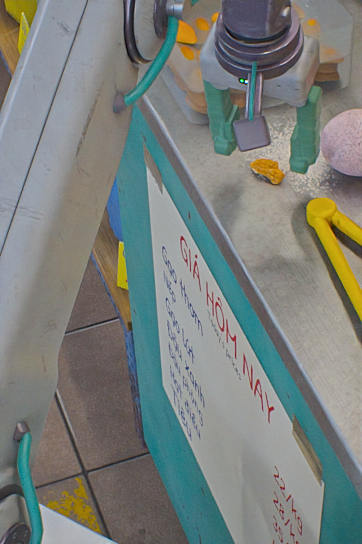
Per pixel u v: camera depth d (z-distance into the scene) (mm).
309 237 1012
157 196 1294
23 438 584
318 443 969
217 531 1493
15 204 574
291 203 1044
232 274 1085
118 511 1823
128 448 1909
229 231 1022
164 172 1234
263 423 1121
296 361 916
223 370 1219
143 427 1842
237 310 1103
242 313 1089
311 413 966
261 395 1100
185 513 1688
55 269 591
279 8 877
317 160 1084
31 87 588
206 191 1061
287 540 1154
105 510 1825
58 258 591
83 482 1865
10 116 587
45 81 587
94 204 618
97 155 606
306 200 1046
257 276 981
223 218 1034
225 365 1205
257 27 876
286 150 1096
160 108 1151
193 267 1222
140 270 1510
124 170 1433
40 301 583
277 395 1050
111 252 1798
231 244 1011
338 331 934
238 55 897
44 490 1857
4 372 558
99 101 592
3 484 575
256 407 1130
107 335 2086
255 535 1285
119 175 1472
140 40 609
